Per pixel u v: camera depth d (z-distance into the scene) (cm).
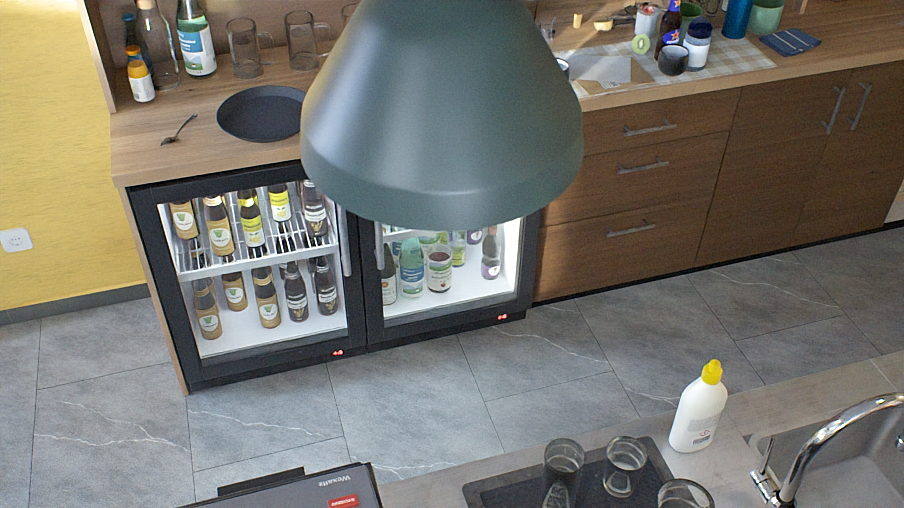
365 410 269.3
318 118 60.8
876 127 286.3
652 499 145.2
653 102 249.4
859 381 165.8
